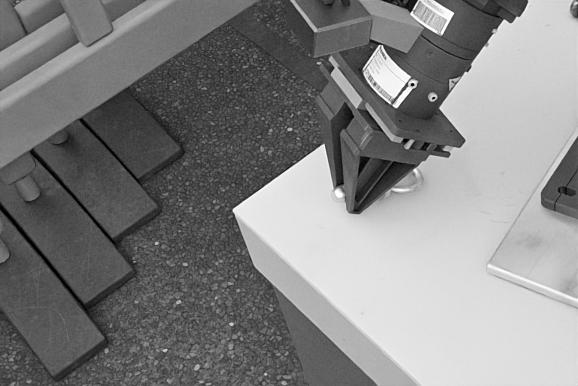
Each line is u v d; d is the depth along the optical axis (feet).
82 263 5.128
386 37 2.293
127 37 4.857
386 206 2.740
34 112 4.761
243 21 6.229
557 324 2.420
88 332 4.879
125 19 4.855
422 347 2.447
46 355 4.833
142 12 4.867
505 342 2.415
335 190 2.677
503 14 2.327
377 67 2.424
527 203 2.615
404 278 2.582
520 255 2.519
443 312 2.498
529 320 2.440
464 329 2.457
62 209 5.300
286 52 5.978
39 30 4.923
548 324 2.424
